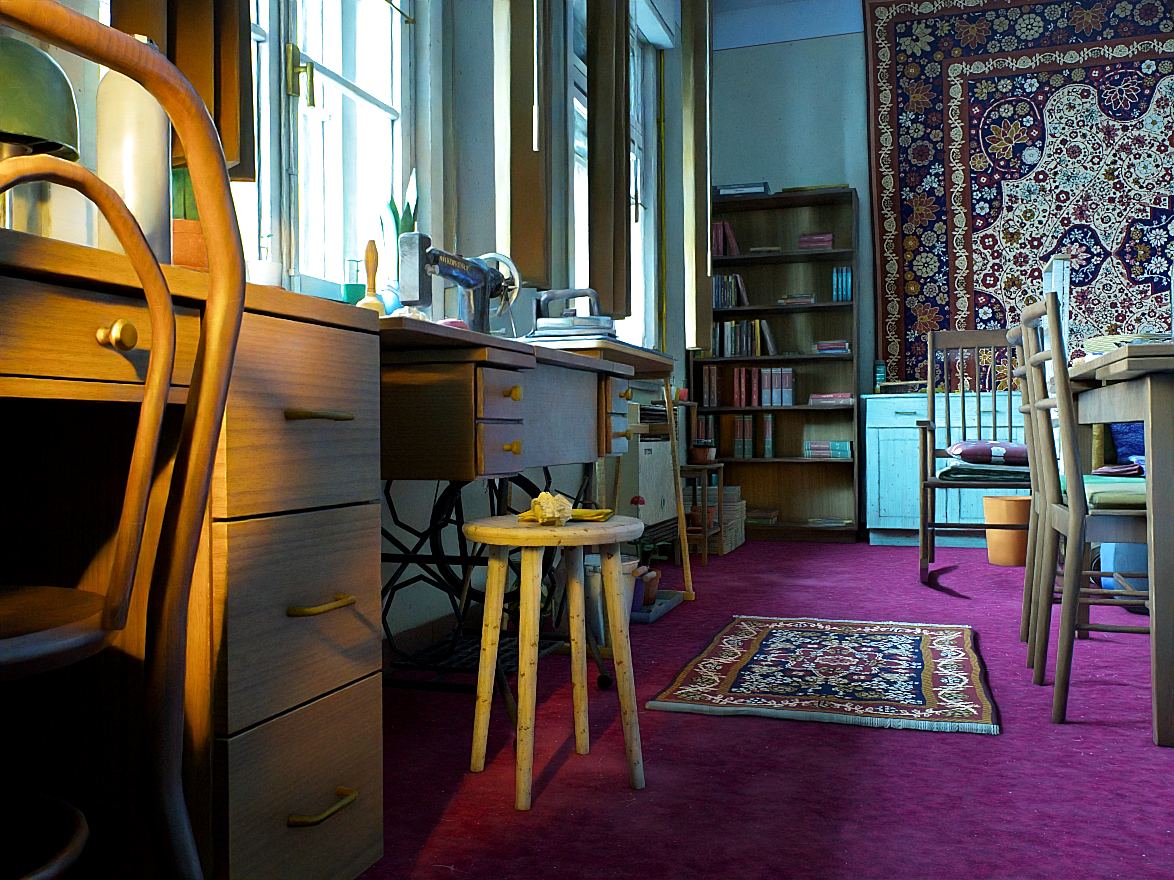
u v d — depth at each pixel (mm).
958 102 5553
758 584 4003
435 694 2338
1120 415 2273
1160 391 1899
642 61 5034
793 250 5838
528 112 2819
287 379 1096
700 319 5040
